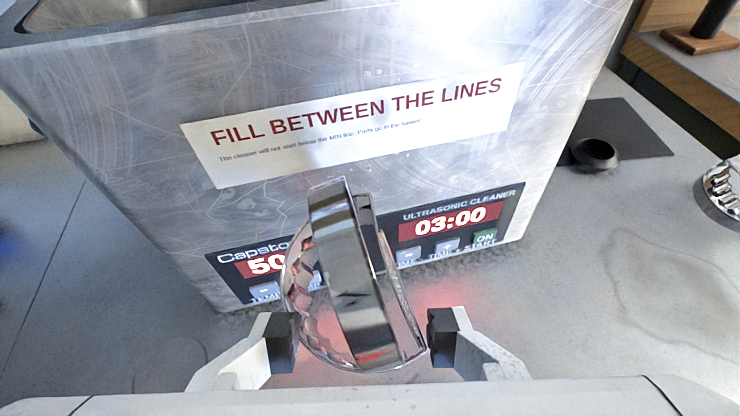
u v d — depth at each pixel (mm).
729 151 548
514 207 327
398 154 242
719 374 304
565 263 378
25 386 323
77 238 429
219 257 274
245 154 211
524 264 380
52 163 519
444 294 362
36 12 173
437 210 300
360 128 217
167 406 91
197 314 360
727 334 325
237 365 118
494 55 203
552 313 344
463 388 96
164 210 228
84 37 149
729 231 394
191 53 162
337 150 226
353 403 91
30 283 392
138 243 420
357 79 193
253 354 124
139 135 186
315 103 197
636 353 318
